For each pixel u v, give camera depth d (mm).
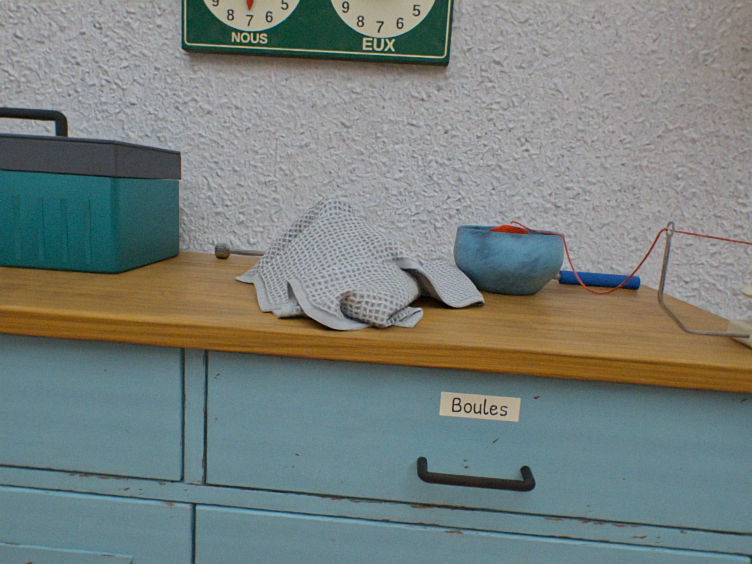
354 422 528
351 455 534
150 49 922
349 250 596
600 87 886
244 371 526
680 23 862
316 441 534
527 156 912
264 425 534
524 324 571
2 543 573
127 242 719
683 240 918
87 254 694
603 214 919
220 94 927
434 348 491
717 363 478
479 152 915
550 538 538
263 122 930
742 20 856
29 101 950
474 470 528
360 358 497
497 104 901
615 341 525
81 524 566
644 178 905
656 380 482
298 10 872
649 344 521
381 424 526
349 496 542
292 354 501
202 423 540
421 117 912
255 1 874
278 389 527
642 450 514
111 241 693
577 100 892
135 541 565
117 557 565
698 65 871
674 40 867
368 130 921
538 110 898
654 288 934
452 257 948
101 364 535
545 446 519
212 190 955
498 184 922
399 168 928
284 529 552
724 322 645
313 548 553
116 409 542
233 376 528
